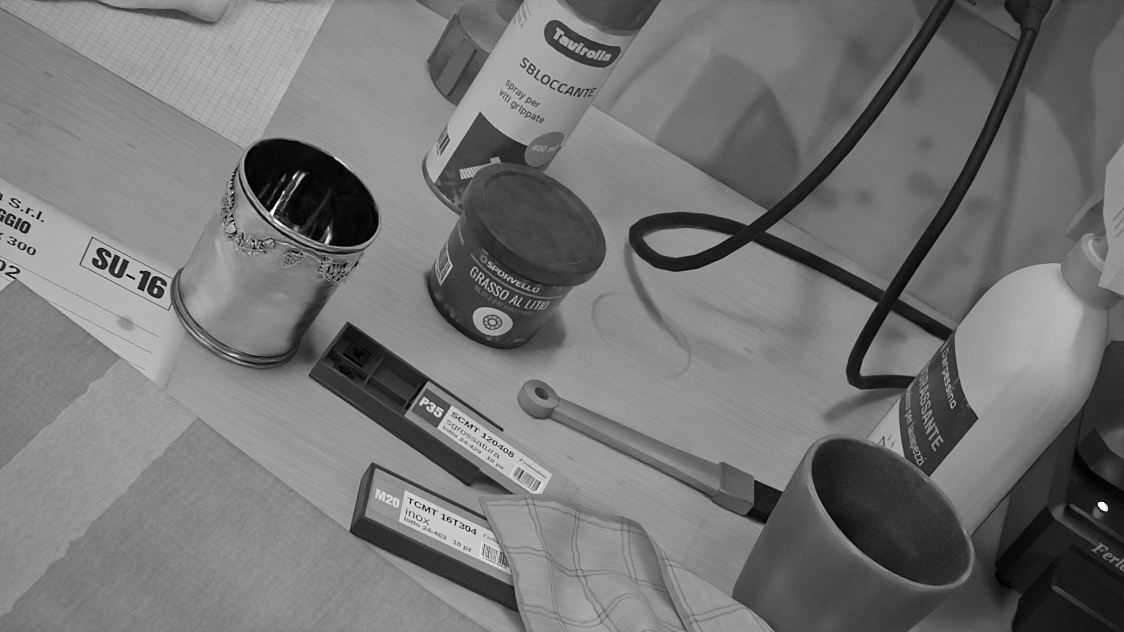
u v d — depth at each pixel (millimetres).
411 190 1592
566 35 1524
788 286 1725
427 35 1719
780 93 1734
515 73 1548
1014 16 1572
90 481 1288
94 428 1314
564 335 1568
